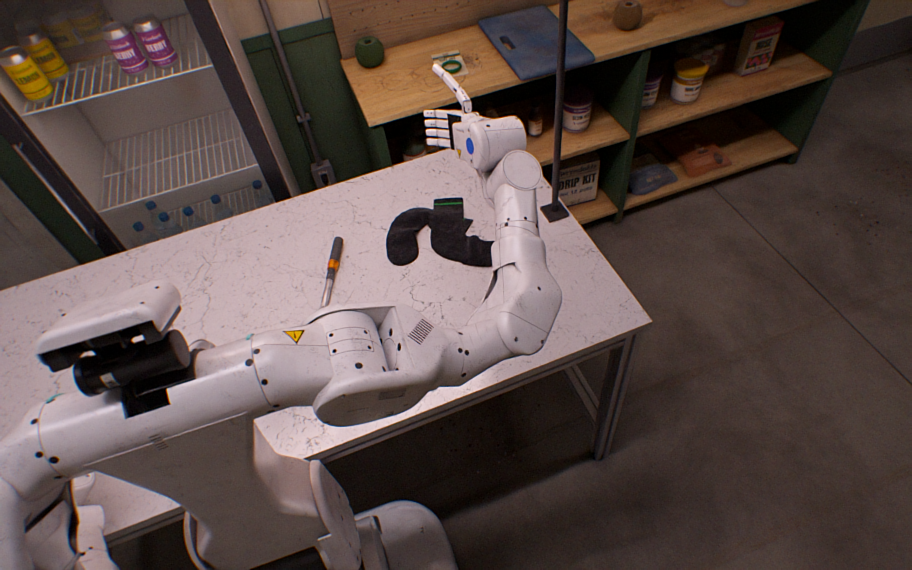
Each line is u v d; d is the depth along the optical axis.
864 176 2.693
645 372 2.133
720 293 2.332
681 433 1.971
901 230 2.464
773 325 2.214
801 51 2.506
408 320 0.783
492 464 1.959
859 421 1.943
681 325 2.250
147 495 1.142
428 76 1.909
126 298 0.621
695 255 2.471
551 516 1.833
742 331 2.209
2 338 1.437
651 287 2.381
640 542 1.760
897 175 2.679
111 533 1.102
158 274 1.534
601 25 2.034
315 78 2.069
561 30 1.148
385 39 2.022
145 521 1.117
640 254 2.500
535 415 2.061
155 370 0.633
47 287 1.539
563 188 2.483
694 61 2.277
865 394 2.003
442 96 1.826
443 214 1.558
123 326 0.582
